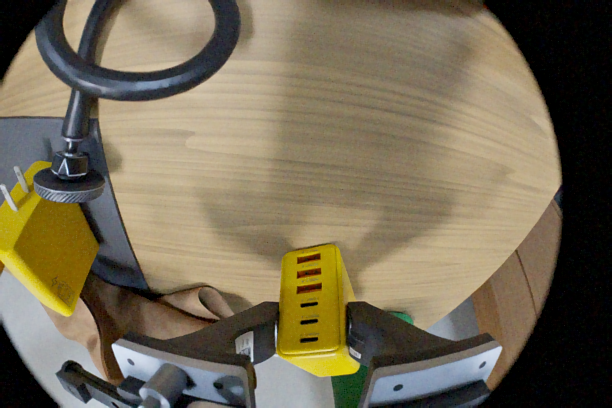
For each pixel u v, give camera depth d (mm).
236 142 99
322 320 108
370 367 58
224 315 189
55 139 96
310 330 107
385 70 74
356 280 165
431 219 121
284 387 301
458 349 51
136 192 122
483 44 56
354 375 189
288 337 108
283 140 97
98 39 63
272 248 144
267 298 190
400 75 74
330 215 123
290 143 98
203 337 90
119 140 100
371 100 82
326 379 309
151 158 106
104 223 139
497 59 58
